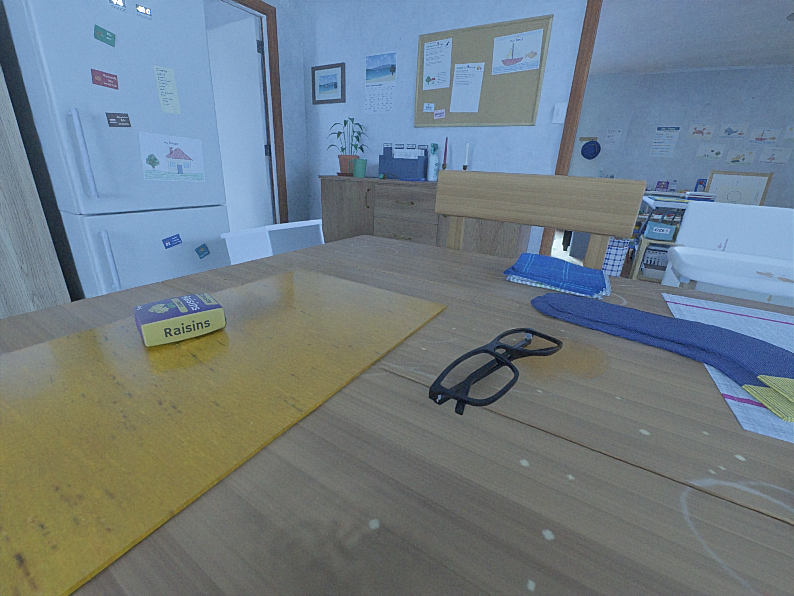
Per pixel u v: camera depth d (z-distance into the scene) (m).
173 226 1.727
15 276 1.443
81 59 1.289
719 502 0.165
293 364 0.261
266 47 2.679
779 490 0.172
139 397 0.216
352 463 0.180
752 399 0.246
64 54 1.245
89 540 0.133
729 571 0.135
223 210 1.938
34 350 0.261
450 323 0.352
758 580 0.132
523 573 0.133
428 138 2.580
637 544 0.145
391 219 2.460
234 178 3.289
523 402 0.235
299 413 0.210
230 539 0.140
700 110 4.705
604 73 5.120
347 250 0.634
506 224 2.046
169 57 1.537
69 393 0.216
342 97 2.834
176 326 0.276
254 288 0.413
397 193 2.374
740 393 0.252
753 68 4.311
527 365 0.280
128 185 1.521
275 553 0.136
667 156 5.041
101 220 1.466
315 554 0.137
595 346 0.317
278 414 0.208
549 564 0.136
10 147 1.343
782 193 4.506
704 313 0.406
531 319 0.370
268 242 1.440
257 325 0.320
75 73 1.284
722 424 0.220
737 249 0.820
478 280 0.495
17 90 1.421
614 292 0.471
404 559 0.136
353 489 0.166
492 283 0.485
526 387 0.252
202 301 0.305
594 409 0.231
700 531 0.151
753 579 0.132
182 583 0.124
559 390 0.250
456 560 0.137
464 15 2.211
